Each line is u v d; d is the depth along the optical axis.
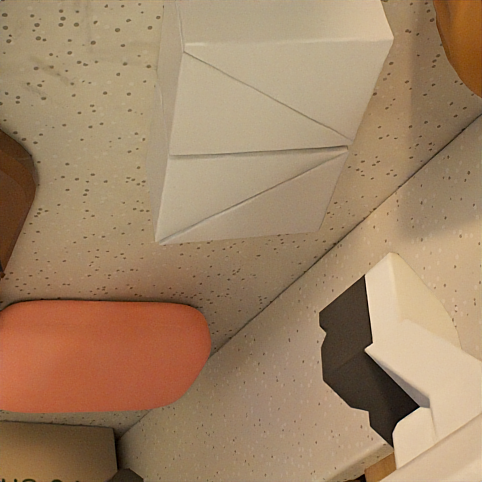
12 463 0.406
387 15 0.241
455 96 0.276
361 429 0.311
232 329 0.380
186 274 0.335
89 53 0.232
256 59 0.206
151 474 0.425
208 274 0.338
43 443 0.419
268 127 0.228
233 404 0.377
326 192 0.258
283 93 0.218
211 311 0.363
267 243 0.327
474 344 0.274
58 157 0.265
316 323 0.338
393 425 0.136
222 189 0.246
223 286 0.348
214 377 0.391
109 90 0.245
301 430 0.337
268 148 0.235
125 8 0.222
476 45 0.191
